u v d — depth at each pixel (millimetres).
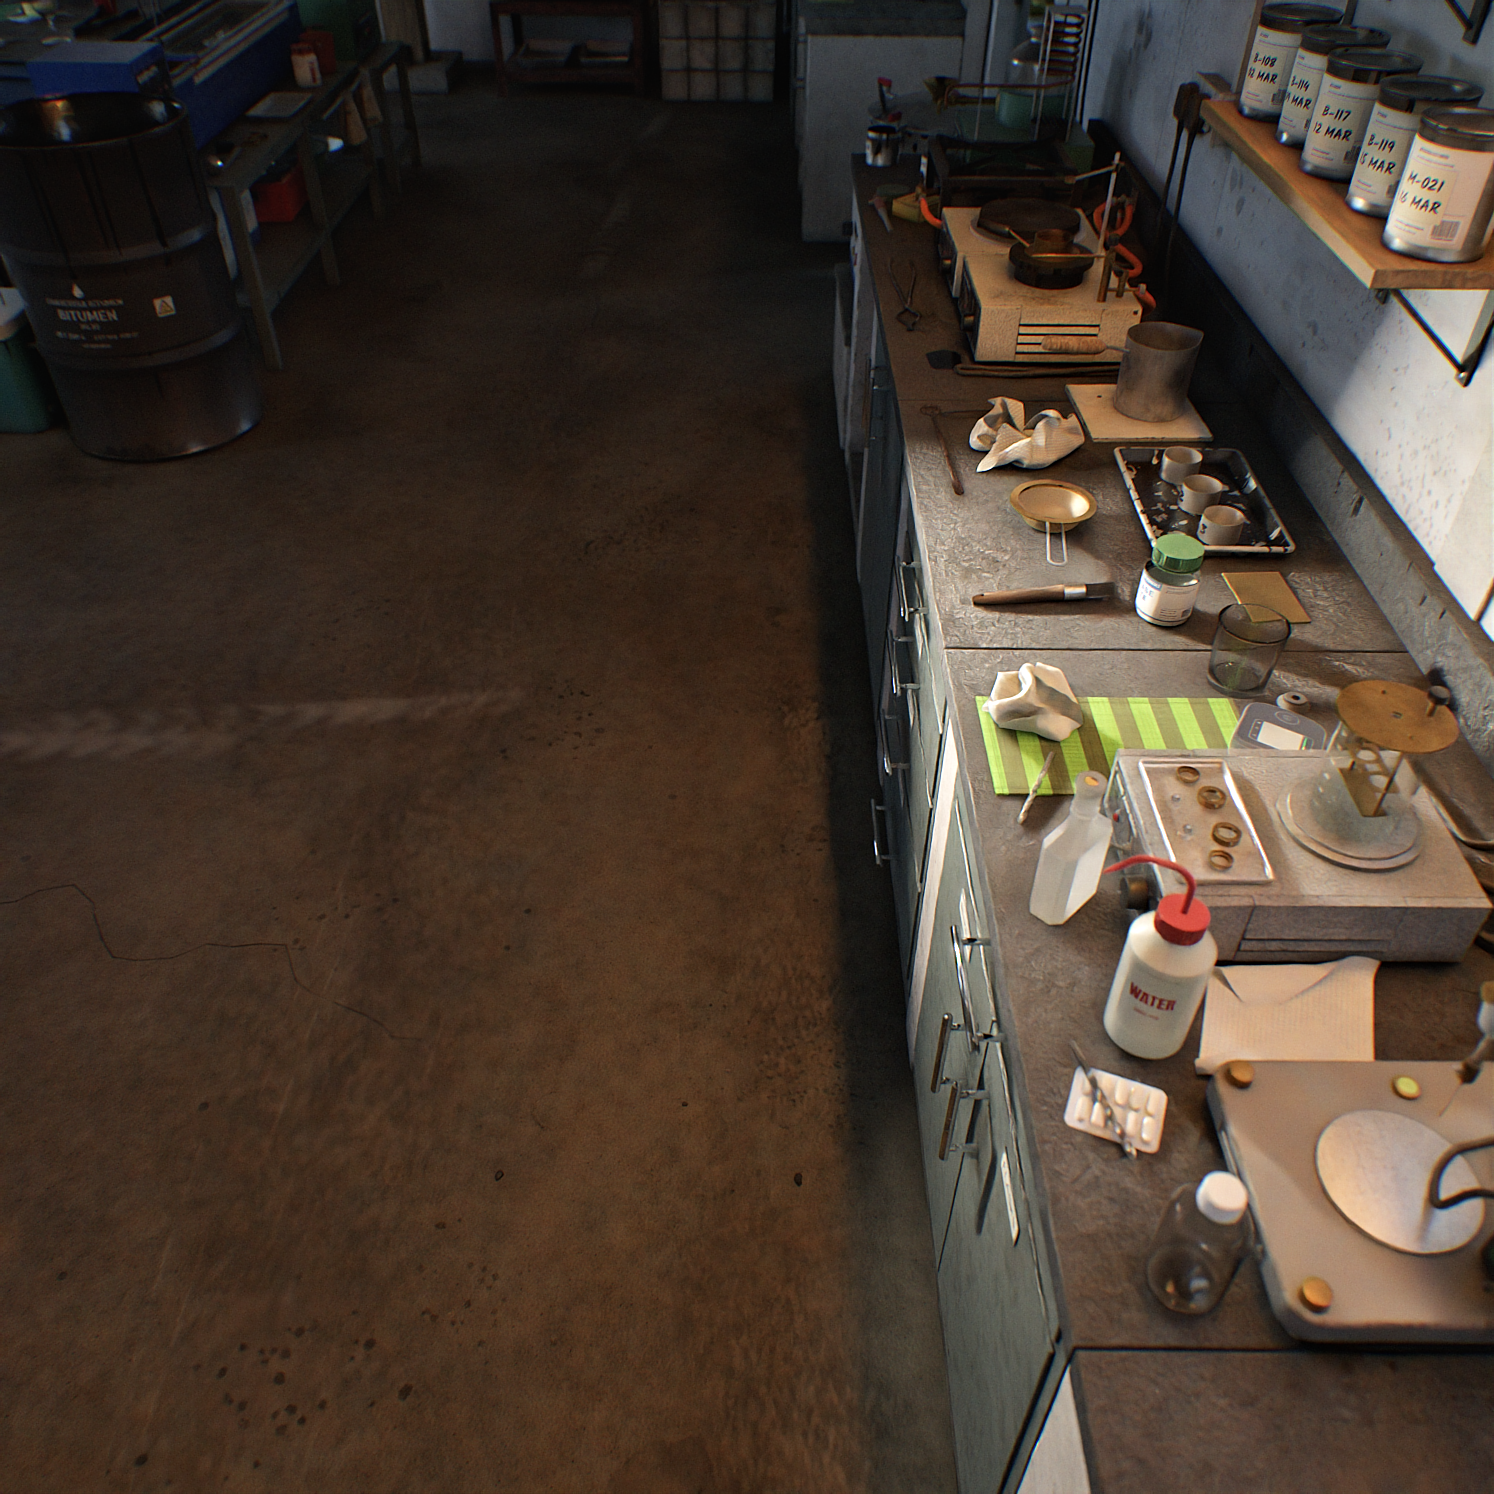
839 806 2622
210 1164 1988
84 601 3176
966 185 2647
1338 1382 917
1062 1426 1085
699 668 2980
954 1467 1660
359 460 3748
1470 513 1505
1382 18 1743
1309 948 1184
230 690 2905
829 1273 1859
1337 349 1869
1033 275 2230
